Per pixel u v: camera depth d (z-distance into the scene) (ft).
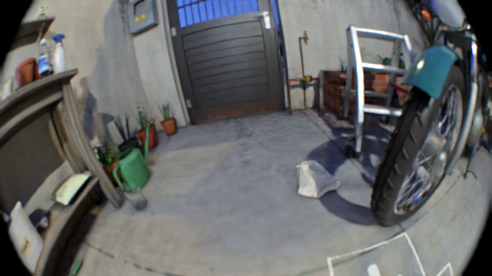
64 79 1.133
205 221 1.966
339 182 2.110
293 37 4.397
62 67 1.026
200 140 4.387
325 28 4.151
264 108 5.571
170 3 3.657
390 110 2.031
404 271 0.619
